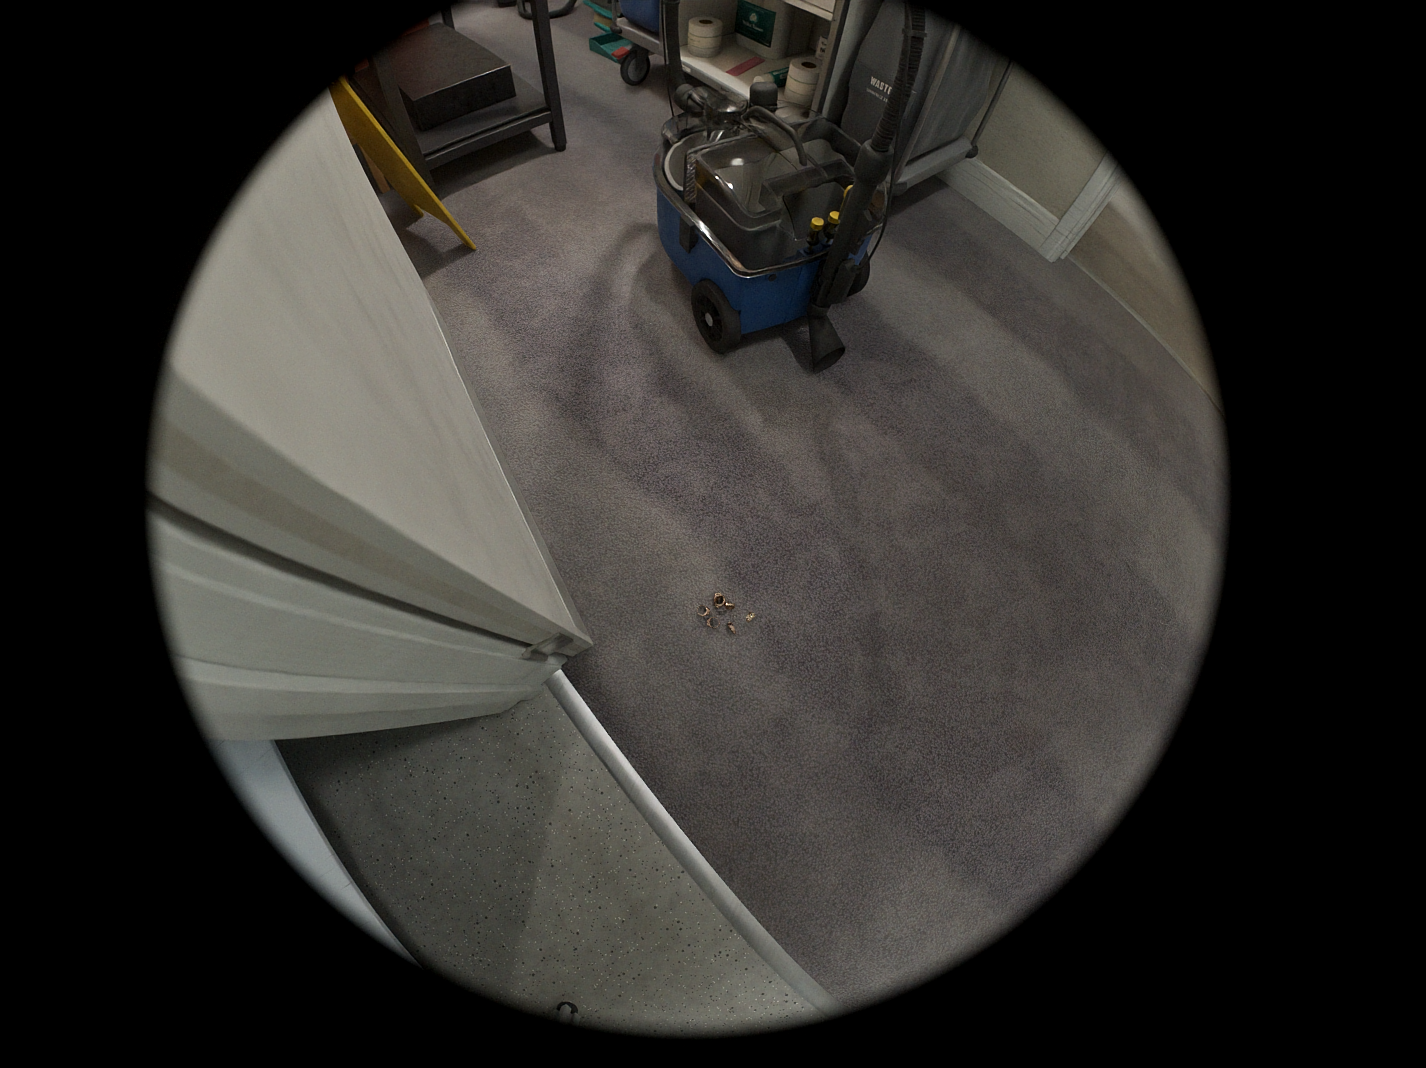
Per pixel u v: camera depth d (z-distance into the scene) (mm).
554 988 639
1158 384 1192
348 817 721
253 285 162
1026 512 1009
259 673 219
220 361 122
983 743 822
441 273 1190
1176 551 991
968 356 1169
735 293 943
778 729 822
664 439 1031
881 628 899
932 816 772
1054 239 1295
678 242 1041
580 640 740
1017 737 827
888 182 1129
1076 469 1060
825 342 1041
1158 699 855
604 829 748
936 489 1018
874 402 1096
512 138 1437
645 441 1027
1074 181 1147
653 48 1399
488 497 528
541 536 905
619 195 1334
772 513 978
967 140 1238
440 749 779
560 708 818
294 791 542
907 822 768
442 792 752
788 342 1150
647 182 1363
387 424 277
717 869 731
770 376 1109
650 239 1265
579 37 1770
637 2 1303
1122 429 1117
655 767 790
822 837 756
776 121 835
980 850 749
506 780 768
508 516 610
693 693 839
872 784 792
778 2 1179
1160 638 908
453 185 1334
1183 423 1146
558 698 823
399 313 504
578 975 653
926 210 1393
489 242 1239
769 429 1054
